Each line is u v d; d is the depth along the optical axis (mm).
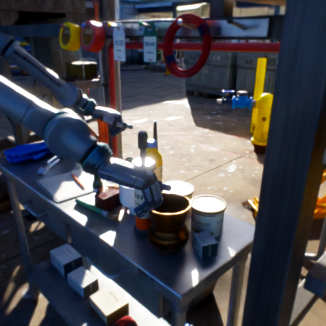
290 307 861
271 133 681
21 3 2466
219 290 1941
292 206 694
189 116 6004
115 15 3083
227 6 919
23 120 551
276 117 662
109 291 1537
